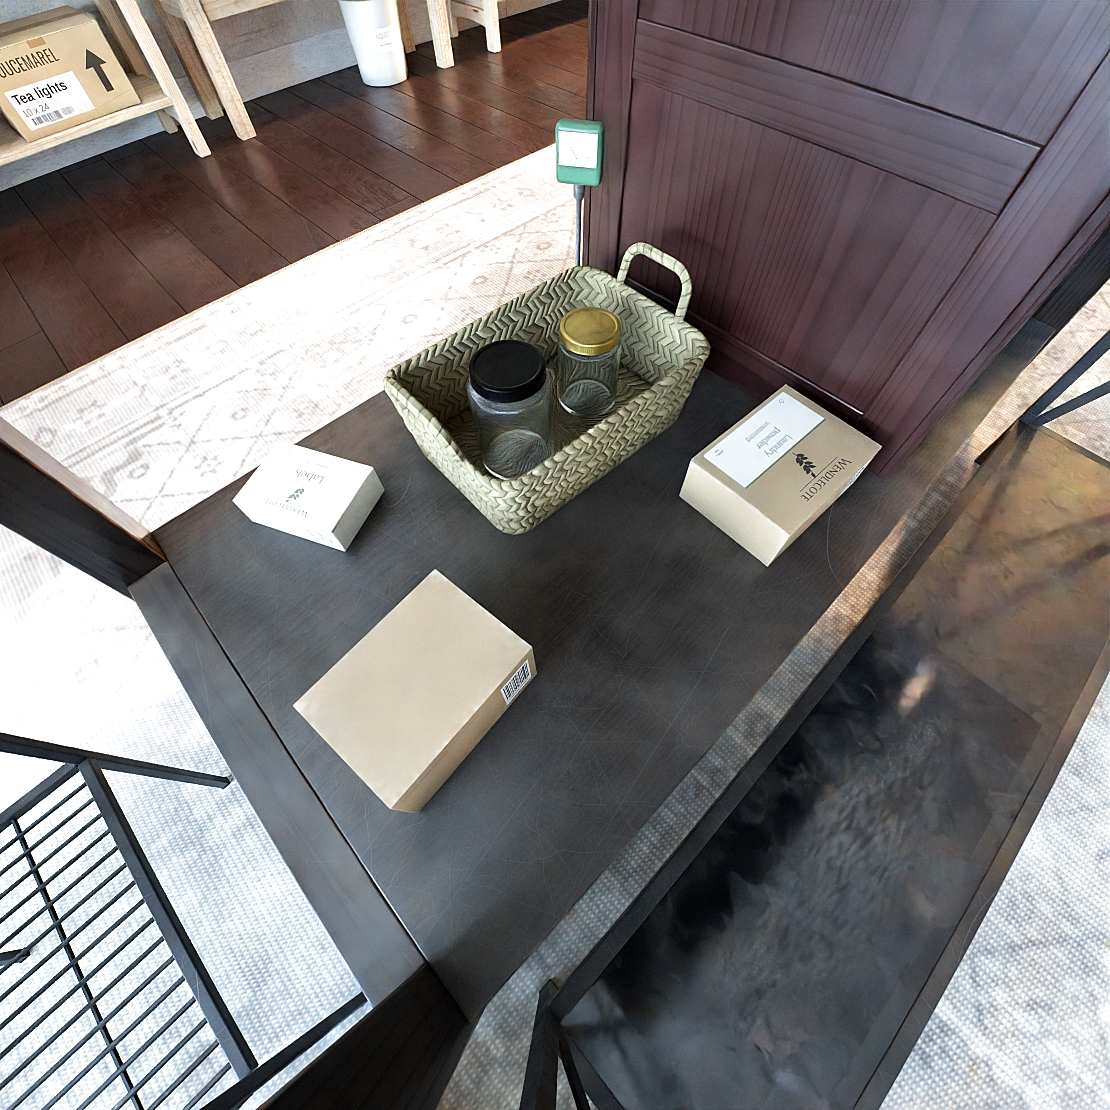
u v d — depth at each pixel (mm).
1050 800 582
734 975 432
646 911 457
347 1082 201
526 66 1744
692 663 464
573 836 397
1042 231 345
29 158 1389
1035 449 717
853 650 575
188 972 347
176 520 552
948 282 409
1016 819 486
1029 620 589
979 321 406
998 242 367
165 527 548
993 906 532
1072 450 716
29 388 970
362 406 633
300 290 1097
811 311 510
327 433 611
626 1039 413
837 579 504
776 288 522
